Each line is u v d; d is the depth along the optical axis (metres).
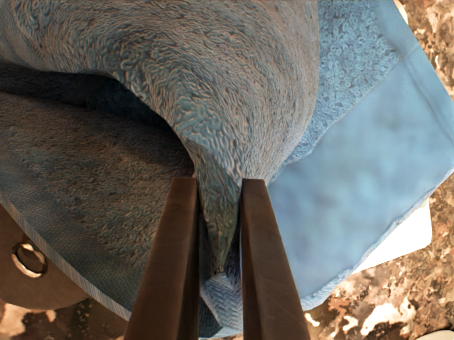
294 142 0.152
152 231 0.129
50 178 0.137
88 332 0.268
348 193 0.219
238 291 0.102
